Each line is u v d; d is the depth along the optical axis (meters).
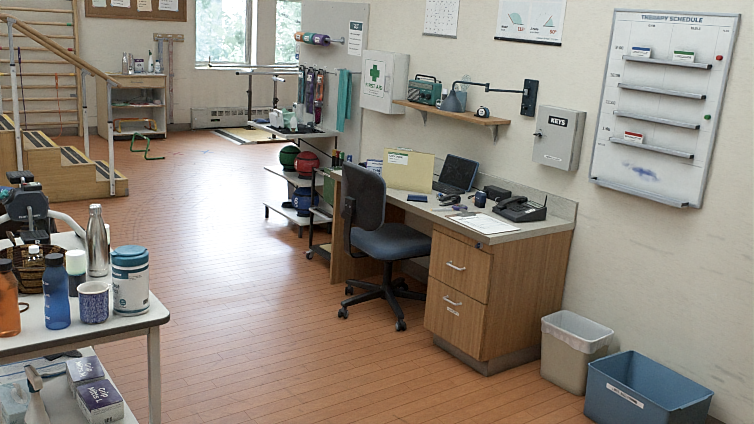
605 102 3.232
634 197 3.178
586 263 3.438
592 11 3.257
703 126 2.859
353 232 3.971
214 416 2.897
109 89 5.626
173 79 8.838
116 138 8.161
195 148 8.070
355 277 4.470
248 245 4.970
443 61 4.143
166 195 6.074
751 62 2.692
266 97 9.672
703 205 2.912
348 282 4.217
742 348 2.840
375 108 4.532
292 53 9.941
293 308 3.987
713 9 2.791
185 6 8.666
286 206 5.512
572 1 3.343
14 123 5.299
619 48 3.142
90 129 8.399
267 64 9.550
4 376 2.515
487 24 3.818
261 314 3.881
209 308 3.909
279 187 6.611
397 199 3.646
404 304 4.152
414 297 4.046
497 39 3.756
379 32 4.632
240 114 9.504
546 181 3.592
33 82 7.903
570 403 3.194
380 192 3.599
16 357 1.920
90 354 2.731
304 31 5.390
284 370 3.303
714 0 2.784
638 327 3.233
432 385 3.264
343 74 4.857
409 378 3.312
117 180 5.887
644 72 3.053
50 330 1.979
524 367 3.497
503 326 3.340
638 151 3.118
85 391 2.352
